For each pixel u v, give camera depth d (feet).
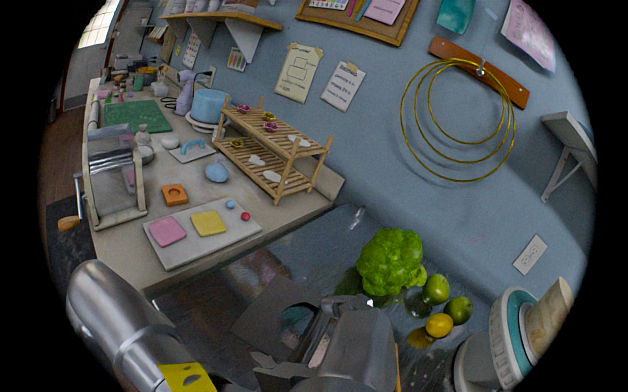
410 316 1.383
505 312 0.877
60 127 4.870
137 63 5.235
